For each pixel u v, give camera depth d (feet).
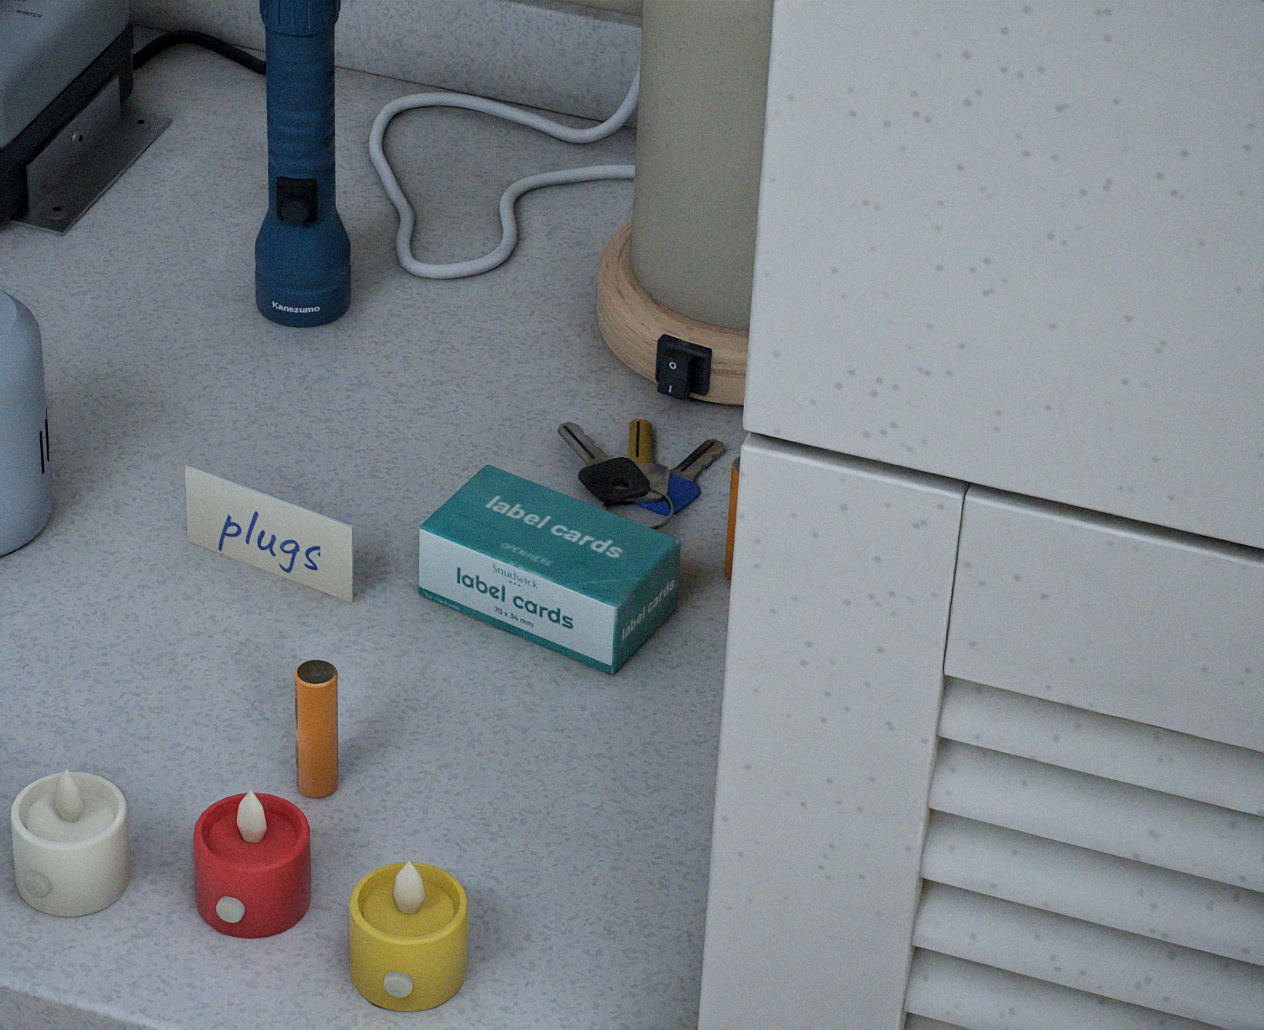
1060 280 2.861
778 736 3.226
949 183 2.848
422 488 4.359
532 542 4.105
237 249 4.783
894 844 3.248
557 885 3.792
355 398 4.510
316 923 3.735
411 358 4.585
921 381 2.961
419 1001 3.625
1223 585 2.969
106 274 4.725
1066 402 2.923
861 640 3.132
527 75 5.074
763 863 3.317
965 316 2.911
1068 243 2.840
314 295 4.607
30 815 3.734
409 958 3.589
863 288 2.931
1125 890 3.210
